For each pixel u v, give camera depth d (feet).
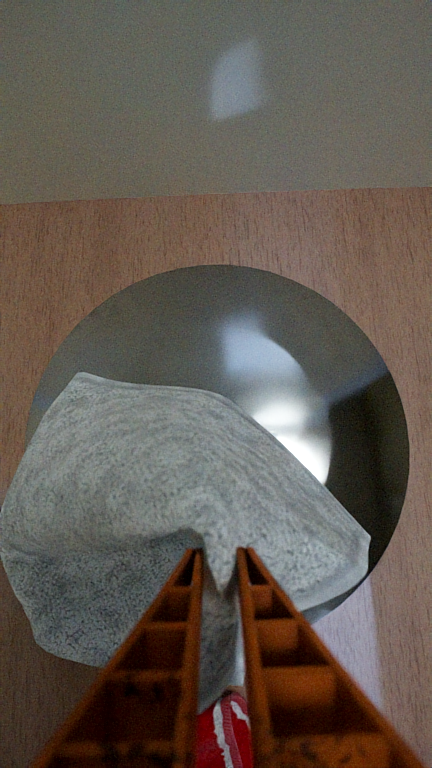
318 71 0.800
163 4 0.676
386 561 0.920
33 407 0.961
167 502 0.431
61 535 0.628
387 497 0.920
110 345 0.975
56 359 0.984
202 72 0.791
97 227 1.082
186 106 0.858
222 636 0.390
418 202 1.105
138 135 0.919
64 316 1.032
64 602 0.818
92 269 1.058
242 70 0.791
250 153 0.984
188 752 0.188
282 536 0.443
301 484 0.670
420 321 1.036
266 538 0.425
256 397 0.931
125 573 0.855
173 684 0.232
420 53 0.773
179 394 0.825
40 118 0.863
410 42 0.753
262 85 0.822
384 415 0.955
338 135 0.946
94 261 1.062
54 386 0.965
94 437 0.641
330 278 1.057
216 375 0.942
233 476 0.483
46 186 1.046
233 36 0.731
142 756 0.185
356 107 0.879
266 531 0.430
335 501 0.742
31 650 0.877
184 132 0.918
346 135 0.947
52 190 1.060
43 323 1.027
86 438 0.659
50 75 0.778
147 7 0.679
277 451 0.742
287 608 0.299
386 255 1.072
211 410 0.760
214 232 1.081
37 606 0.803
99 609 0.835
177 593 0.326
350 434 0.930
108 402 0.826
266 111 0.879
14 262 1.061
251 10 0.692
